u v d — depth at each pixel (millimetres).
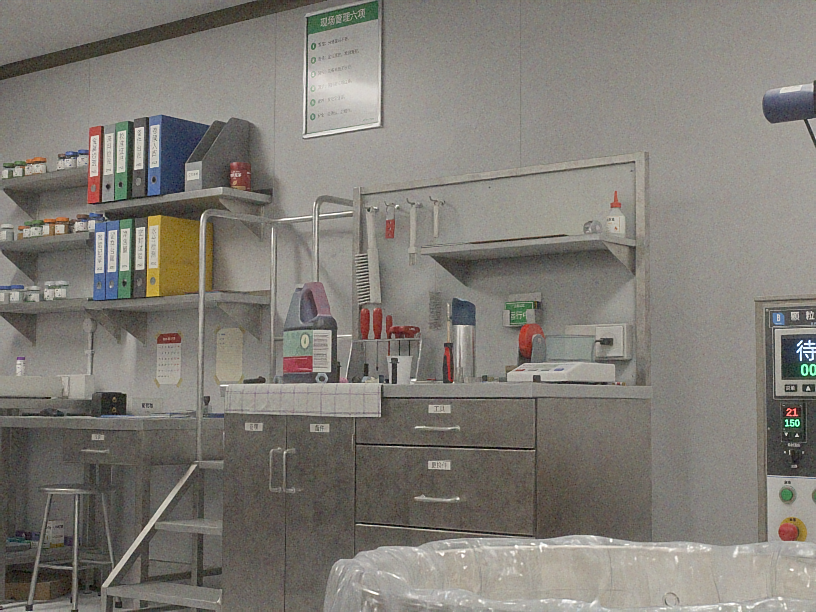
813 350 2736
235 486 3865
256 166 5311
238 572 3837
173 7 5399
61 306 5674
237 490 3859
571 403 3388
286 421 3759
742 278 4002
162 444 4821
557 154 4436
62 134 6104
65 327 6004
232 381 5322
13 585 5460
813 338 2738
